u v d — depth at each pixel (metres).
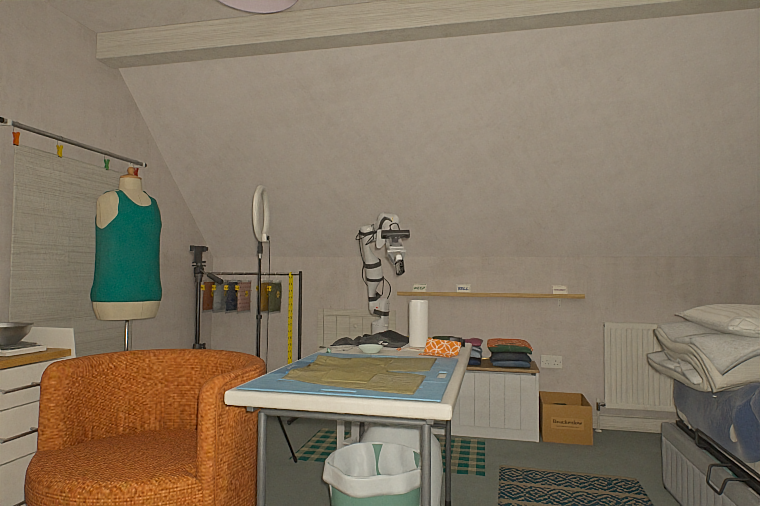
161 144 3.541
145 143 3.434
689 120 2.834
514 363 3.286
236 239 4.072
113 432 2.041
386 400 1.292
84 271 2.815
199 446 1.585
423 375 1.556
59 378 1.830
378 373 1.587
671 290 3.488
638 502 2.376
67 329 2.052
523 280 3.704
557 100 2.877
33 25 2.599
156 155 3.546
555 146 3.073
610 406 3.462
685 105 2.782
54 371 1.831
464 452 3.032
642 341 3.437
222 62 3.047
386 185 3.472
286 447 3.100
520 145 3.105
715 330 2.241
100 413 1.996
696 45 2.569
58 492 1.493
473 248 3.734
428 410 1.258
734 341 1.905
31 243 2.491
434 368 1.699
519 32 2.662
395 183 3.448
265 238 2.678
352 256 3.993
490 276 3.756
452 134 3.128
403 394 1.326
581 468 2.799
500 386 3.299
